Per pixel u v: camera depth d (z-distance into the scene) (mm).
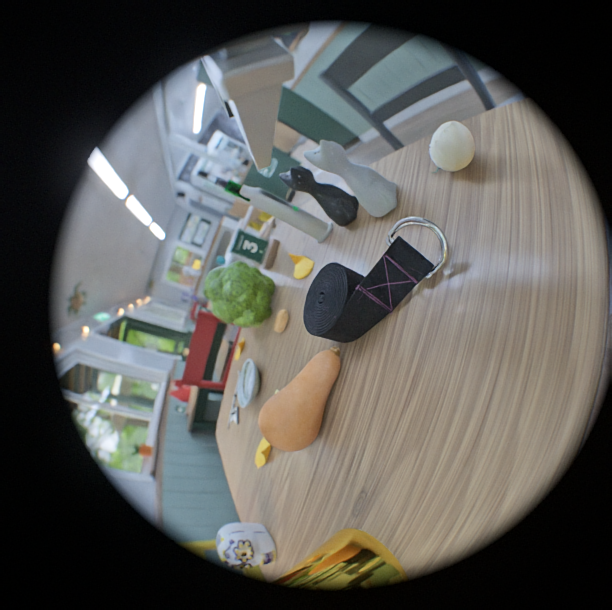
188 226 6330
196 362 906
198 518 729
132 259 3800
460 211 172
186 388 1514
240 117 75
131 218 2975
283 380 336
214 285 389
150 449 982
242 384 444
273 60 50
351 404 210
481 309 139
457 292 158
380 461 163
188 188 4569
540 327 105
